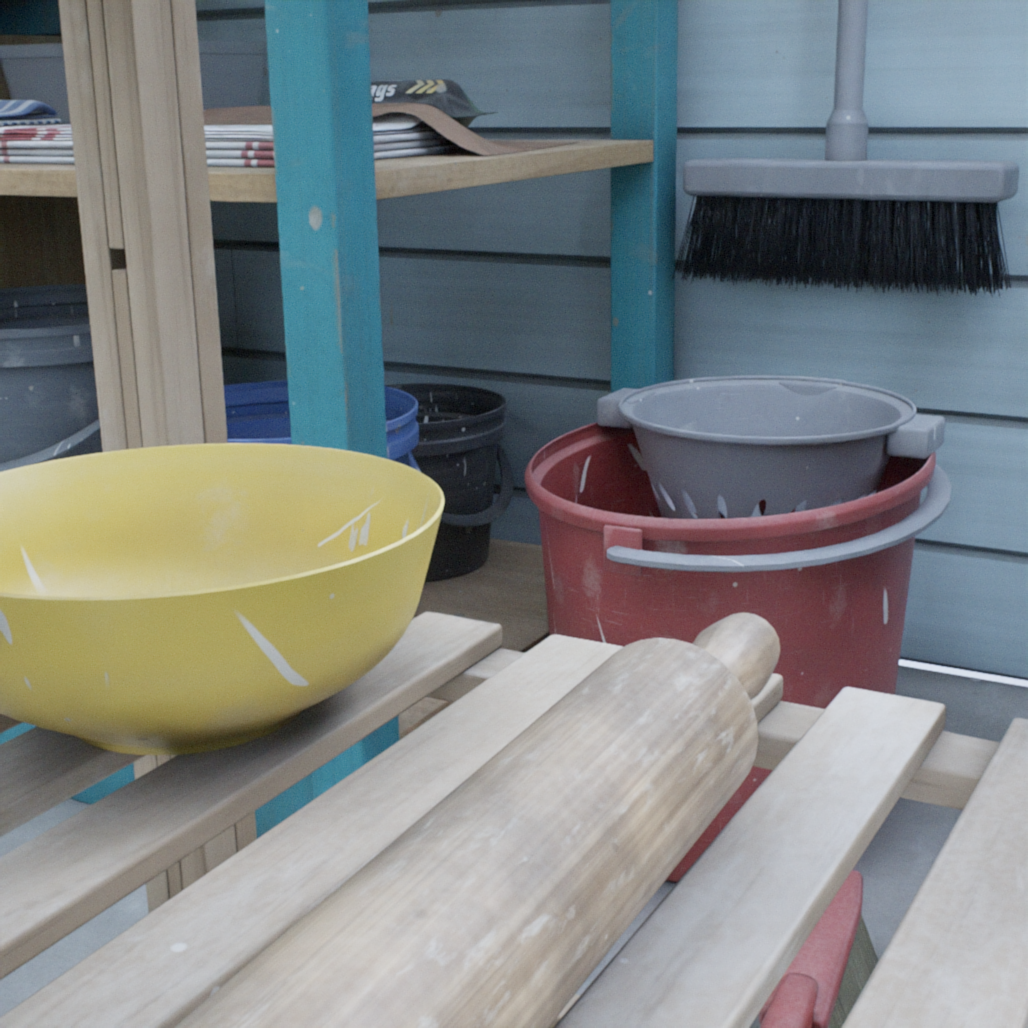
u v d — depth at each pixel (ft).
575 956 1.039
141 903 3.316
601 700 1.259
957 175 3.835
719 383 4.044
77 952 3.133
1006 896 1.266
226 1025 0.840
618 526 3.060
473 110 4.254
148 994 1.152
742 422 4.038
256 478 1.898
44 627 1.364
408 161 3.334
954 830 1.379
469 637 1.874
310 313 3.005
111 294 2.119
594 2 4.499
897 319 4.292
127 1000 1.145
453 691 1.863
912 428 3.476
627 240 4.306
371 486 1.823
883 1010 1.116
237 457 1.901
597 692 1.278
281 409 4.135
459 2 4.725
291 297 3.018
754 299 4.486
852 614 3.260
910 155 4.158
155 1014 1.127
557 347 4.853
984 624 4.396
